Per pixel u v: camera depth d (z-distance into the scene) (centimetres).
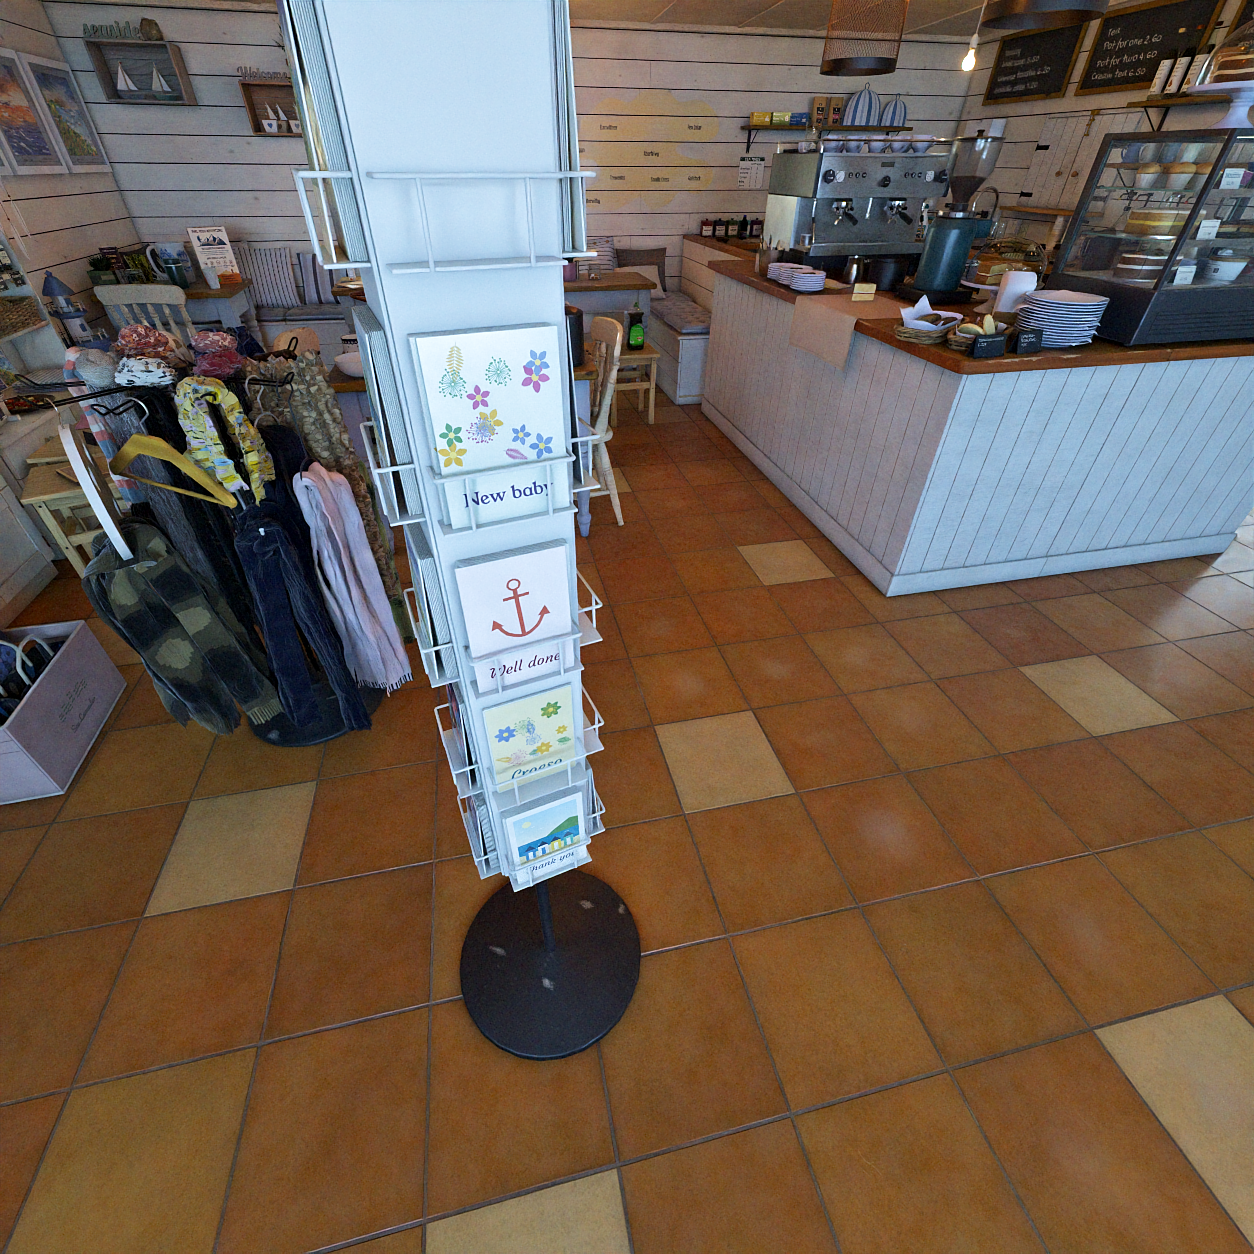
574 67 425.7
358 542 156.2
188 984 129.2
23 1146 108.1
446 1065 117.8
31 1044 120.5
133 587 135.4
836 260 307.4
